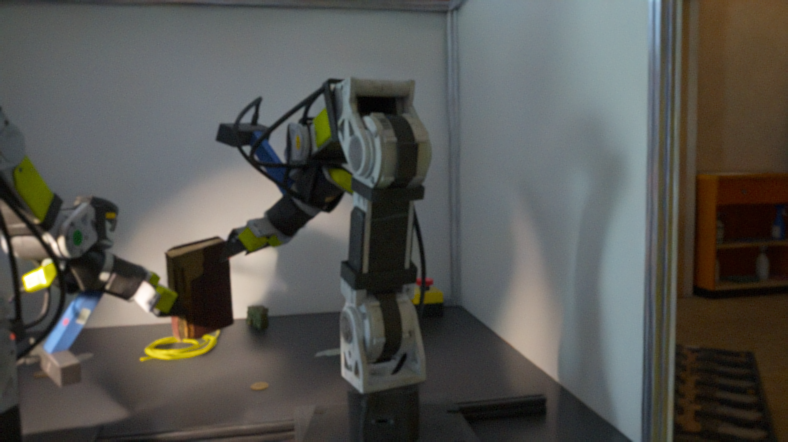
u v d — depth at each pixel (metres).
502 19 1.055
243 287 1.297
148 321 1.265
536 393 0.796
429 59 1.333
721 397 2.193
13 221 0.666
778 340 3.279
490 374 0.927
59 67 1.191
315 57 1.285
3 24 1.165
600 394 0.766
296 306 1.323
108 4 1.198
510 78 1.029
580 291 0.809
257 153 0.834
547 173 0.898
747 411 2.058
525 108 0.970
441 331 1.168
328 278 1.331
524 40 0.964
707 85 4.445
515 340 1.050
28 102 1.185
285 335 1.162
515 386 0.875
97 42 1.200
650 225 0.618
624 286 0.702
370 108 0.702
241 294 1.298
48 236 0.684
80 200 0.797
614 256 0.722
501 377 0.913
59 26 1.184
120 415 0.798
